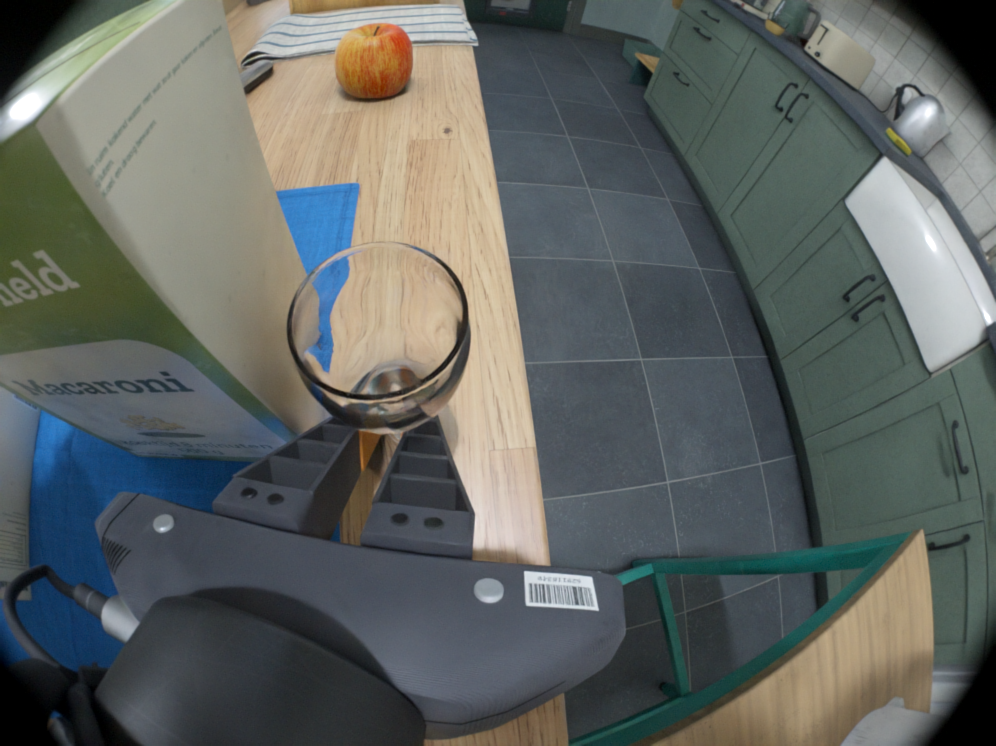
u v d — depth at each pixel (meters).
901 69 0.669
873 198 0.715
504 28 2.317
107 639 0.124
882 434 0.796
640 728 0.212
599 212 1.519
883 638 0.214
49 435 0.159
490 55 2.047
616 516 1.067
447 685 0.053
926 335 0.617
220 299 0.082
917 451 0.665
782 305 1.207
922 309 0.622
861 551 0.338
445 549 0.088
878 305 0.787
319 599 0.064
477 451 0.201
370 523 0.090
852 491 0.896
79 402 0.094
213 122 0.065
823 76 0.731
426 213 0.257
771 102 1.022
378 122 0.297
